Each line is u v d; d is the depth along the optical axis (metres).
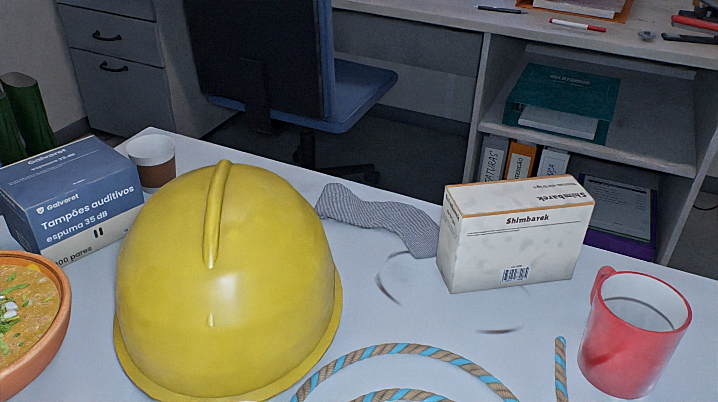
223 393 0.498
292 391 0.544
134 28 2.011
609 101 1.642
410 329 0.611
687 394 0.552
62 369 0.557
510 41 1.811
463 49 2.235
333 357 0.578
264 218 0.516
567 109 1.592
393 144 2.435
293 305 0.504
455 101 2.439
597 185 1.954
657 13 1.566
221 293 0.473
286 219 0.530
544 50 2.141
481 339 0.602
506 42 1.749
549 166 1.689
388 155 2.359
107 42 2.101
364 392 0.545
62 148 0.717
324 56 1.459
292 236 0.521
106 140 2.400
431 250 0.709
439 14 1.509
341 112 1.648
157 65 2.056
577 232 0.638
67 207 0.648
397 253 0.711
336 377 0.558
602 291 0.550
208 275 0.474
